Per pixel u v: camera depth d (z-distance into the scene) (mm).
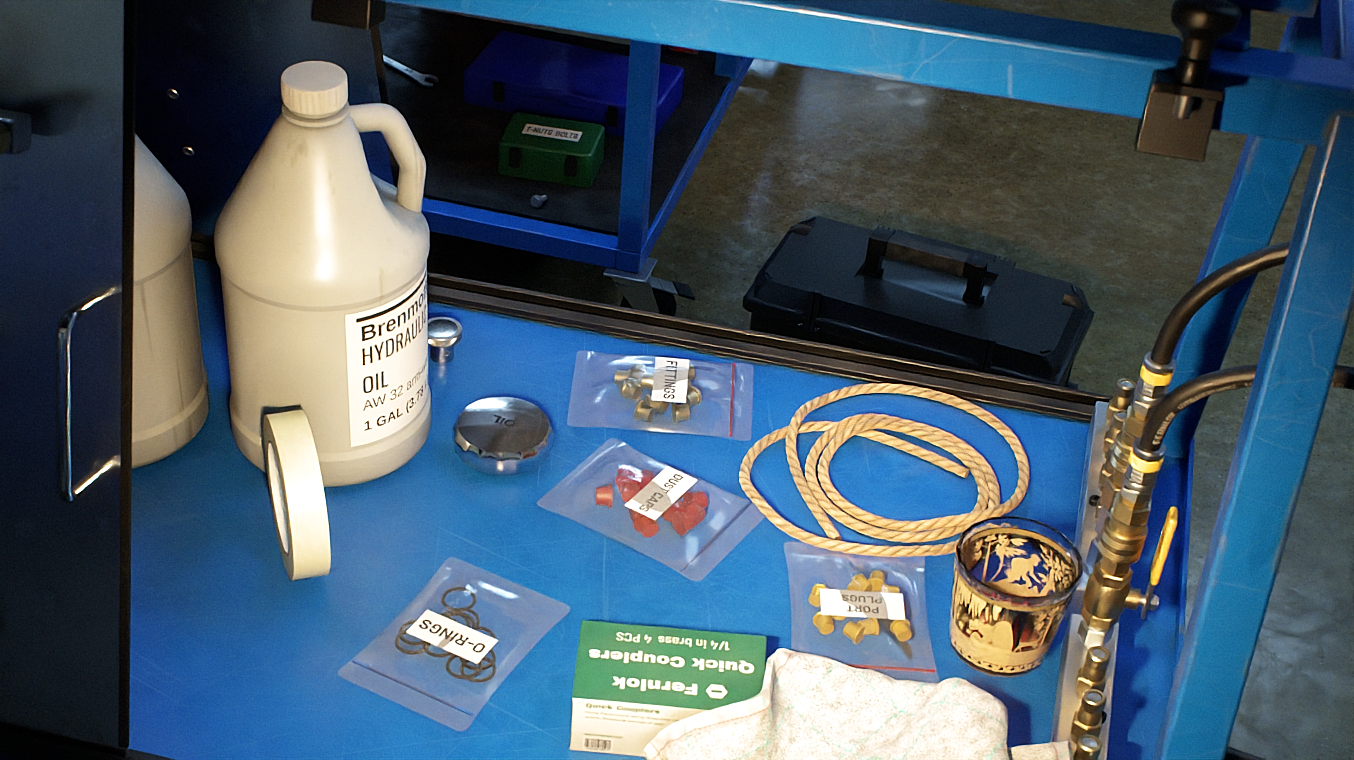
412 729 1288
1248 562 1028
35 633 1221
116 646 1209
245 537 1424
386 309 1381
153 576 1391
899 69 986
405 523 1441
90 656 1217
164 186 1389
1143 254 3428
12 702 1247
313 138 1327
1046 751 1218
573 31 2918
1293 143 1226
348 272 1347
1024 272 2903
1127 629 1378
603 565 1413
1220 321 1381
